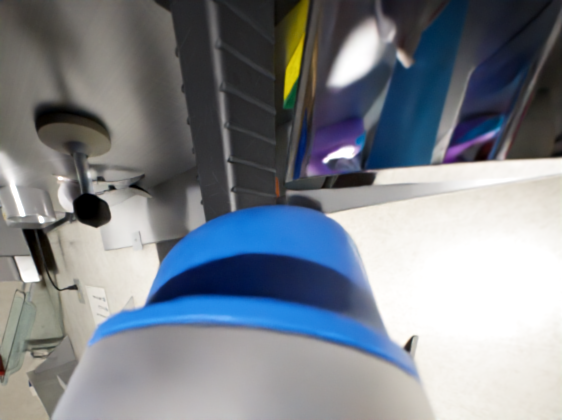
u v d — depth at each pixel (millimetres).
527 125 61
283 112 218
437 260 203
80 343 1261
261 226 53
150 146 264
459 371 216
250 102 115
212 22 96
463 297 199
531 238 166
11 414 1414
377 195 206
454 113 63
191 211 368
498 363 197
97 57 145
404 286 224
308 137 79
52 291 1340
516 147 63
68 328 1354
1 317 1283
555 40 54
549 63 56
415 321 227
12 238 853
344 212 239
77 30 128
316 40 70
